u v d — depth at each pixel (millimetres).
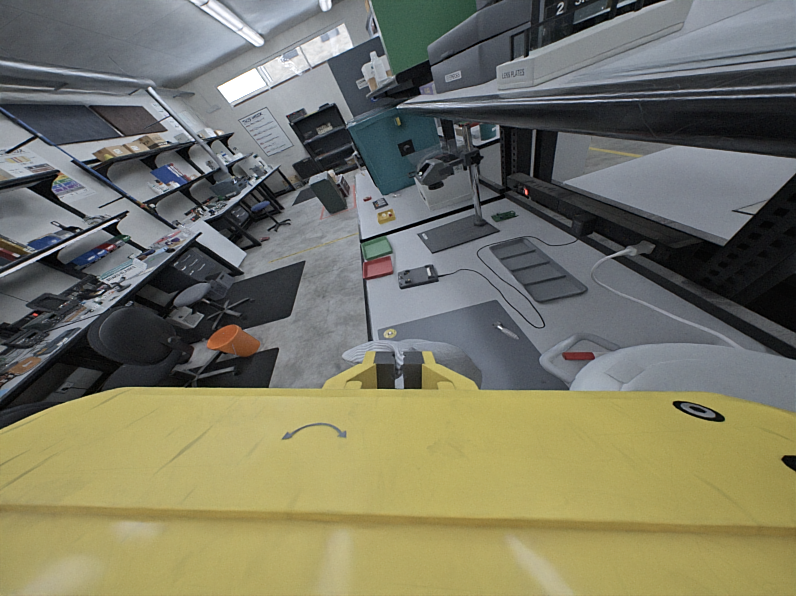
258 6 3240
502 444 51
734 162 713
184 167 4125
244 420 60
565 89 172
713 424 56
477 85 384
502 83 259
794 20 115
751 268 372
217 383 1762
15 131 2302
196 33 3239
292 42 4496
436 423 58
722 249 396
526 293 604
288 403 67
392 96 1802
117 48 2846
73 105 2842
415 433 55
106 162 2572
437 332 602
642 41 196
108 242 2470
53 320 1761
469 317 604
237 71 4736
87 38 2488
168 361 1433
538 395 69
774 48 97
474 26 325
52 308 1844
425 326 628
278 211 4909
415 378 108
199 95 4966
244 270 3293
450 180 1014
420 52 722
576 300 545
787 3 140
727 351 184
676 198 681
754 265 404
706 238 522
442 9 656
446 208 1110
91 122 2949
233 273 3083
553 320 527
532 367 466
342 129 5677
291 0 3445
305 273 2628
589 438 53
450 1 646
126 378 1403
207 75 4740
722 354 183
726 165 715
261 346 1922
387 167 1376
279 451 50
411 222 1120
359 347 142
